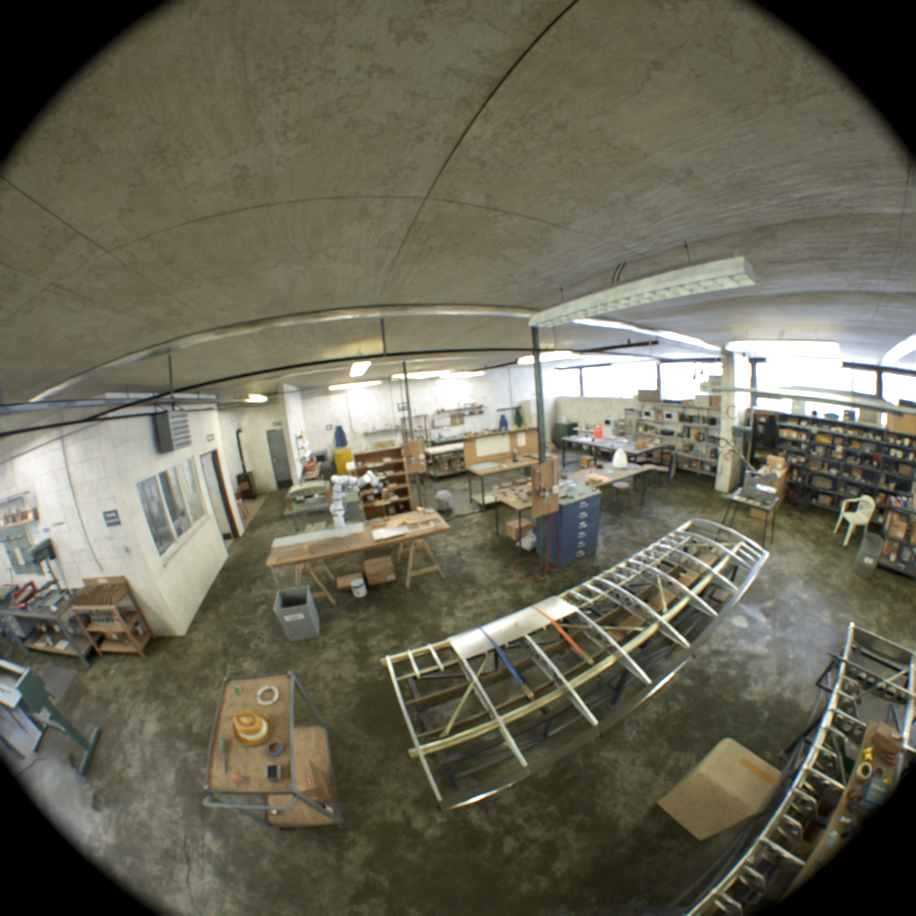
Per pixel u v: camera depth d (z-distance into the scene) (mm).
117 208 262
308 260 1072
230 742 906
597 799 1033
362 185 649
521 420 12031
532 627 1909
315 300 1614
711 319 2281
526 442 7166
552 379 12417
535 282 1749
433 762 1527
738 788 444
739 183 414
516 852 763
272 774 796
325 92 265
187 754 1061
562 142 486
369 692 2211
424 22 131
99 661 1470
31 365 497
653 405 8211
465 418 11238
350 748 1606
